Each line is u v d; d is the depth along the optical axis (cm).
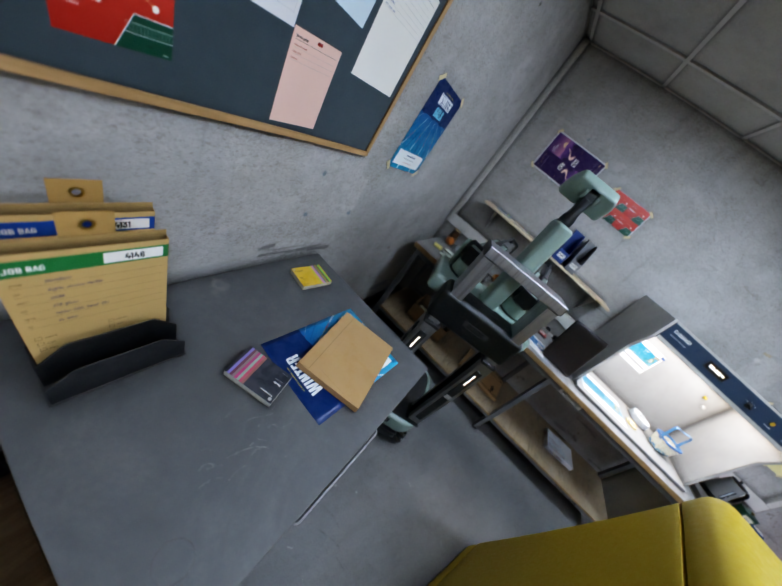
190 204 63.5
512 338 116.2
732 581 49.8
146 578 35.6
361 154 96.5
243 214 79.2
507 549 117.6
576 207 99.1
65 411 43.3
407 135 110.3
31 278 33.4
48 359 40.7
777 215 139.6
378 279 238.3
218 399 60.7
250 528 47.1
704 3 94.8
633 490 204.4
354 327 101.2
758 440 141.0
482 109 139.7
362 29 60.0
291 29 49.7
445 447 191.0
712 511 71.0
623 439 160.8
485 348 122.0
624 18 128.8
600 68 165.8
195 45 41.0
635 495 199.7
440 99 106.5
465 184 218.2
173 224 63.7
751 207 145.0
